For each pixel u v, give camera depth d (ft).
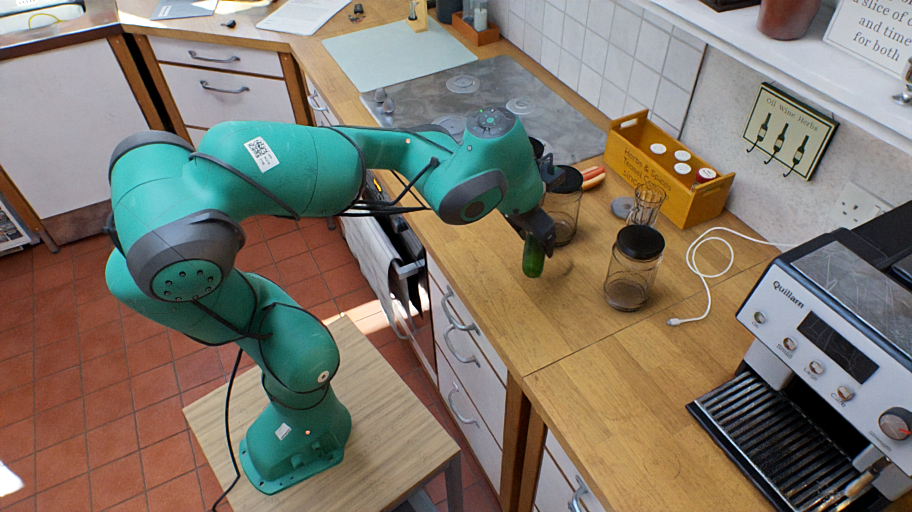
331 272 8.038
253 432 3.612
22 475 6.139
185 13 6.989
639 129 4.710
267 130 2.096
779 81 2.884
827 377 2.314
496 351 3.657
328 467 3.681
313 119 6.983
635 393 3.300
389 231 5.414
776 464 2.940
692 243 4.004
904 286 2.301
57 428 6.507
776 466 2.799
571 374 3.398
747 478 2.949
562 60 5.539
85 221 8.350
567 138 5.000
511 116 2.678
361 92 5.633
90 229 8.462
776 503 2.807
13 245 8.149
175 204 1.986
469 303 3.811
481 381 4.417
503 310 3.740
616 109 5.078
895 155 3.143
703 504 2.866
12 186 7.556
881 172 3.242
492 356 3.940
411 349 7.114
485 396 4.467
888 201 3.265
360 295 7.736
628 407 3.241
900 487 2.557
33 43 6.635
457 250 4.125
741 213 4.257
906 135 2.409
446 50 6.154
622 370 3.407
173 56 7.128
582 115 5.229
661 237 3.410
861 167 3.334
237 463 3.730
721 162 4.256
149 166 2.075
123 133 7.794
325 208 2.282
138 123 7.802
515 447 4.202
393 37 6.395
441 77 5.773
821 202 3.642
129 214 1.985
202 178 2.048
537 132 5.074
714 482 2.939
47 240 8.255
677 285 3.846
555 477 3.653
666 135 4.496
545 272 3.957
